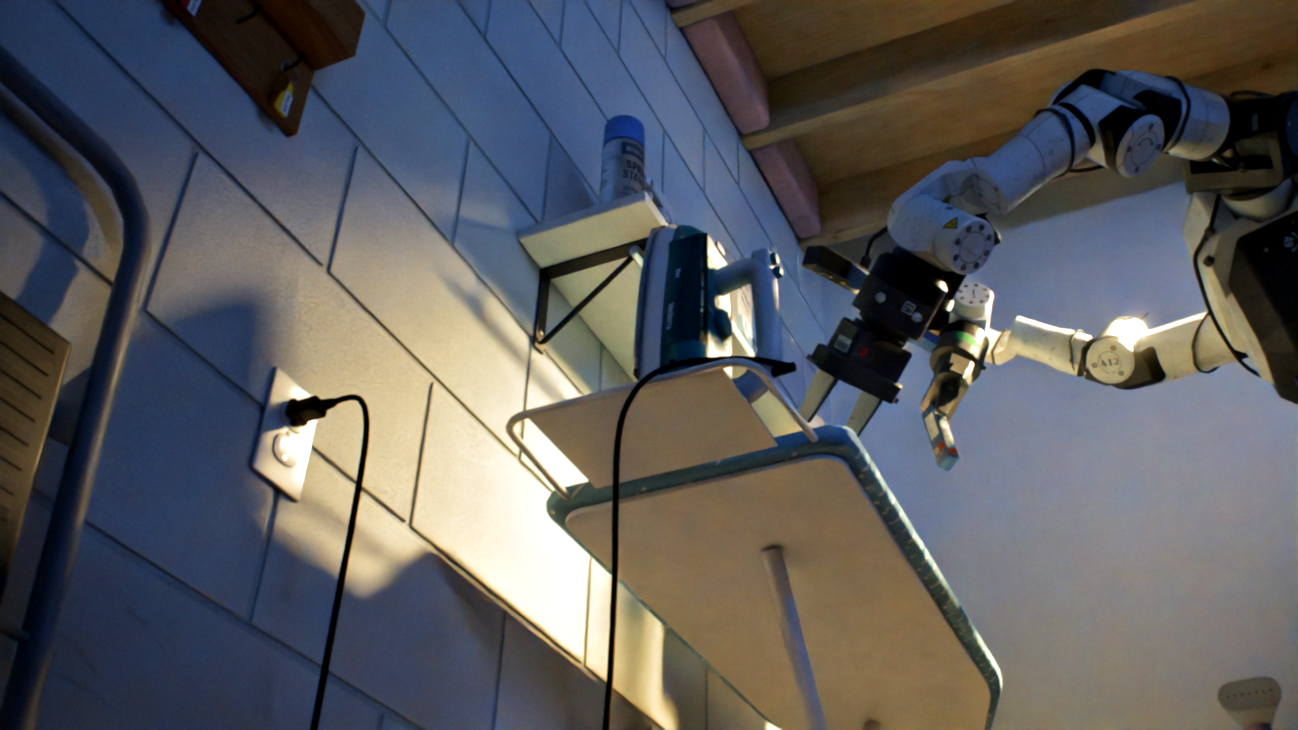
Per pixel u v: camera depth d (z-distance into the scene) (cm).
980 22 303.9
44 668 83.3
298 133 138.8
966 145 339.7
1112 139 148.3
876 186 343.9
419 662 135.6
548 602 165.3
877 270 146.2
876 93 304.0
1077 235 331.7
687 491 145.6
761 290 142.2
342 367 135.9
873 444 319.9
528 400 174.1
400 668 132.2
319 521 125.9
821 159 344.0
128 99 115.1
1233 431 284.7
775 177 323.6
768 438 139.8
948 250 141.2
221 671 108.5
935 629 175.2
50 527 89.2
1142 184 332.8
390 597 133.7
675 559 158.3
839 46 313.9
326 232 139.2
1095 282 321.4
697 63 294.1
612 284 190.8
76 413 94.8
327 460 130.1
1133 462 289.9
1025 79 322.9
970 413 314.0
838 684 189.5
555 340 186.8
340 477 131.4
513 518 162.2
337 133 146.1
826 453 141.2
